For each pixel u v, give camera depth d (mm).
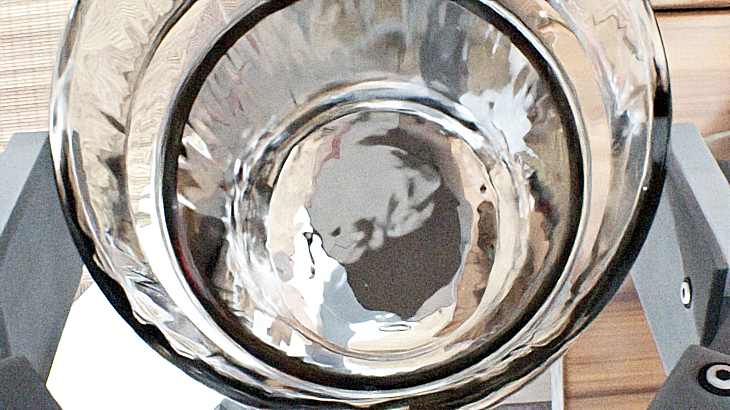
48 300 141
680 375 94
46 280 140
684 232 131
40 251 138
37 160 142
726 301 121
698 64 434
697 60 433
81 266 159
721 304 122
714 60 433
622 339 452
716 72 434
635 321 451
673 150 142
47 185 141
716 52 433
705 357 96
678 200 133
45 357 139
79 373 1404
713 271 120
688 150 142
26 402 92
